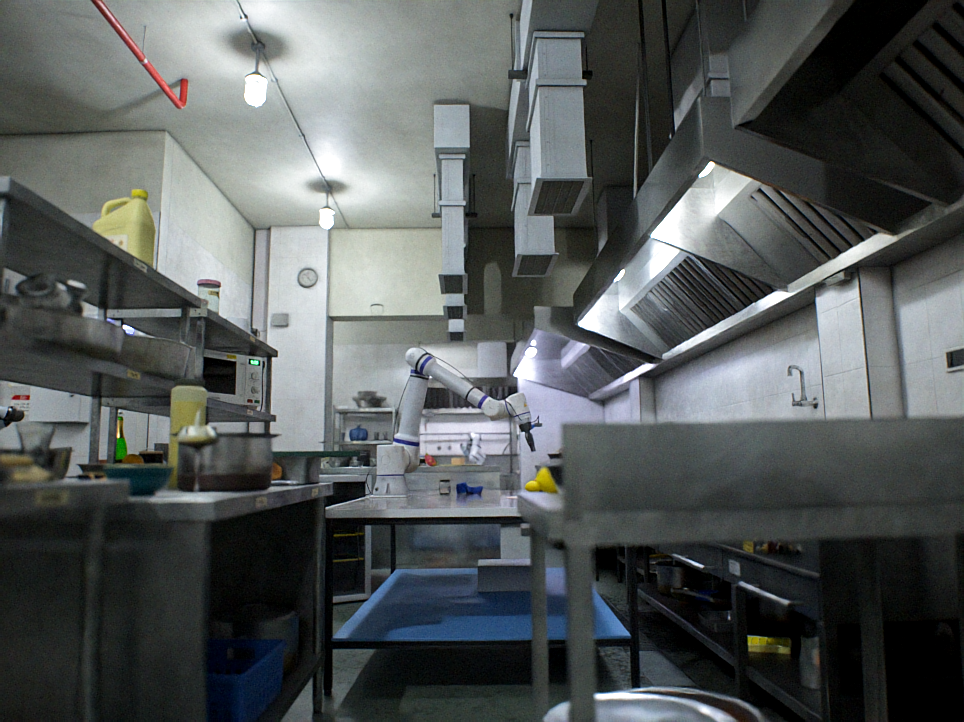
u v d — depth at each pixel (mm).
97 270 2241
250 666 2168
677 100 4245
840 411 3091
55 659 1403
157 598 1427
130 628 1416
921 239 2561
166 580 1432
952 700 2061
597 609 3307
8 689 1391
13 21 3829
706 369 5275
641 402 6706
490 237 7542
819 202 2584
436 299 7429
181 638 1417
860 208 2585
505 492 4371
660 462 1174
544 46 3503
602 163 5952
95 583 1331
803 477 1177
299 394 7147
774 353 4099
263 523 2714
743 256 3495
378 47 4226
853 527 1172
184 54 4236
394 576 4381
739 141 2609
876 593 1818
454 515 2864
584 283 5225
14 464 1220
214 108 4907
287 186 6341
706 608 3538
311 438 7086
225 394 3407
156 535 1445
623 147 5647
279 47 4198
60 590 1423
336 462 5563
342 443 8524
